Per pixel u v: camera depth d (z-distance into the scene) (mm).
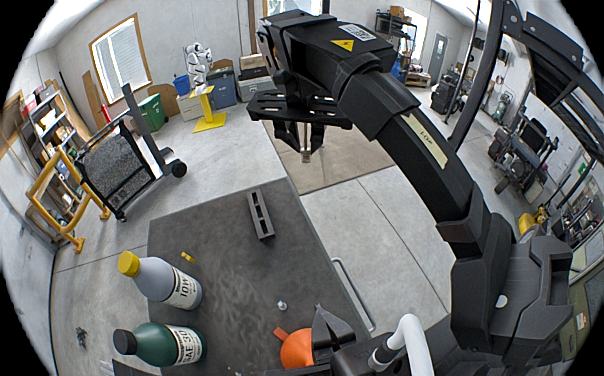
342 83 98
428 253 1177
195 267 365
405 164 95
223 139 2121
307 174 1697
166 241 401
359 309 956
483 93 818
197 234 424
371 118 96
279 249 411
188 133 2289
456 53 4073
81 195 1452
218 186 1602
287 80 149
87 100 1414
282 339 276
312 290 350
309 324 302
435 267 1096
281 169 1751
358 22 2833
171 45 1908
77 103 1245
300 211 482
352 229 1337
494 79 3239
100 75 1346
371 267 1139
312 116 212
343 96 104
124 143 1037
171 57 2073
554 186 1826
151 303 283
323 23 106
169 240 404
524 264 60
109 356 384
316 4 2381
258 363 241
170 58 2076
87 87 1238
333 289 351
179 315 282
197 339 231
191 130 2342
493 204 1473
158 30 1553
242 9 2000
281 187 535
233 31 2271
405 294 993
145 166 1320
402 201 1512
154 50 1785
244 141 2074
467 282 70
